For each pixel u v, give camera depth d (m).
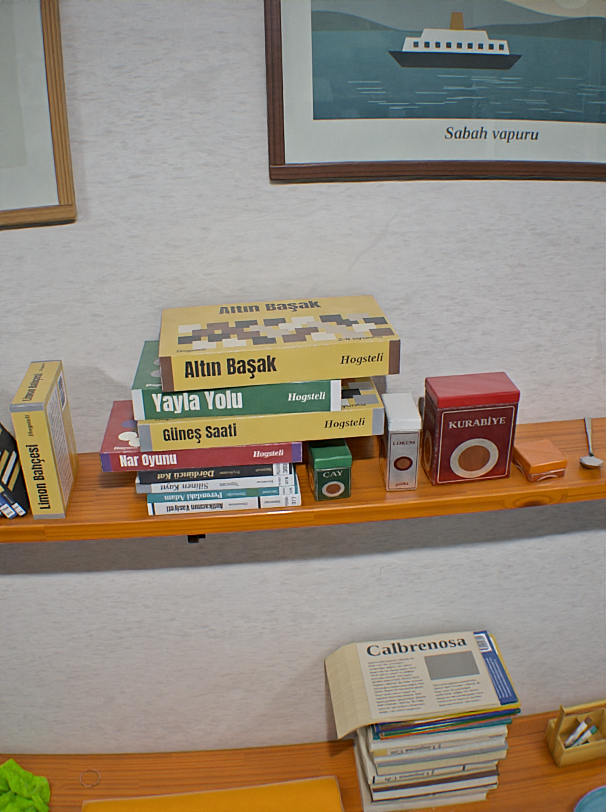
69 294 1.264
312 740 1.798
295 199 1.229
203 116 1.158
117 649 1.613
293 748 1.781
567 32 1.126
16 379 1.321
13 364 1.309
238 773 1.716
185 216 1.225
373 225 1.259
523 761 1.704
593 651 1.757
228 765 1.738
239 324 1.192
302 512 1.226
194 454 1.175
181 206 1.218
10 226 1.203
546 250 1.301
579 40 1.132
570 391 1.428
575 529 1.578
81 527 1.205
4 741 1.730
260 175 1.207
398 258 1.287
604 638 1.741
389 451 1.228
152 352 1.246
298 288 1.296
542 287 1.331
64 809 1.609
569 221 1.280
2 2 1.037
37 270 1.240
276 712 1.740
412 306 1.327
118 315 1.288
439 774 1.568
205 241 1.247
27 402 1.129
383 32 1.111
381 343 1.127
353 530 1.522
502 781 1.657
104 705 1.690
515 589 1.635
